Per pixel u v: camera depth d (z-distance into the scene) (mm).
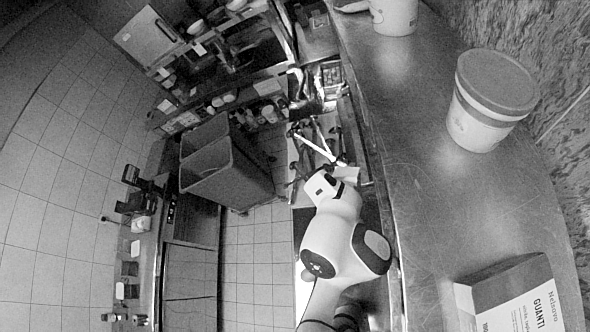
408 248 262
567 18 92
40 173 980
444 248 241
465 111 219
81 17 1172
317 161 1071
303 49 1520
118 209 1643
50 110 1054
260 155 1994
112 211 1583
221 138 1448
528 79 151
